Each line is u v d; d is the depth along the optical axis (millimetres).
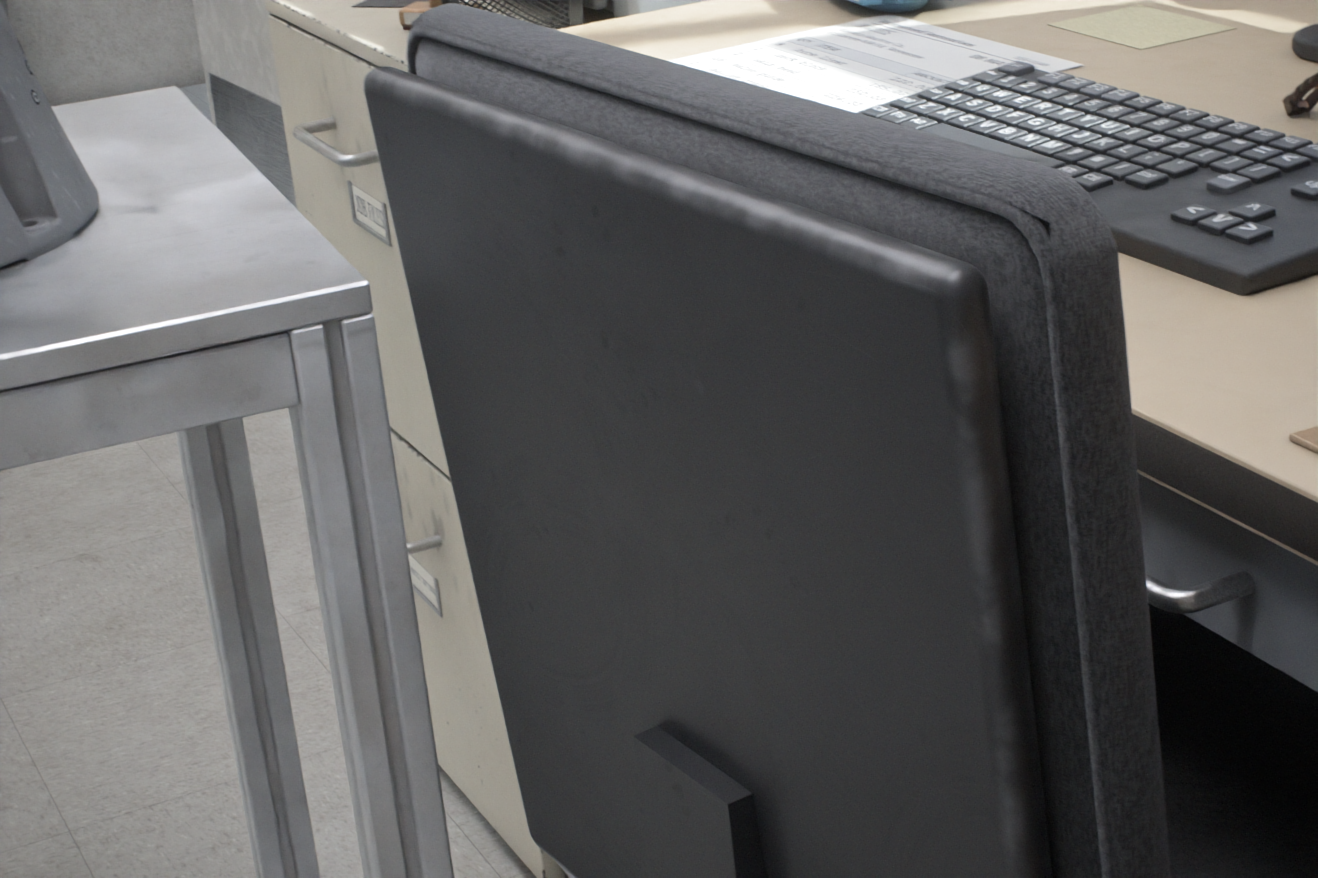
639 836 1025
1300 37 1399
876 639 781
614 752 1014
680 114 825
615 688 987
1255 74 1377
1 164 1173
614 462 906
